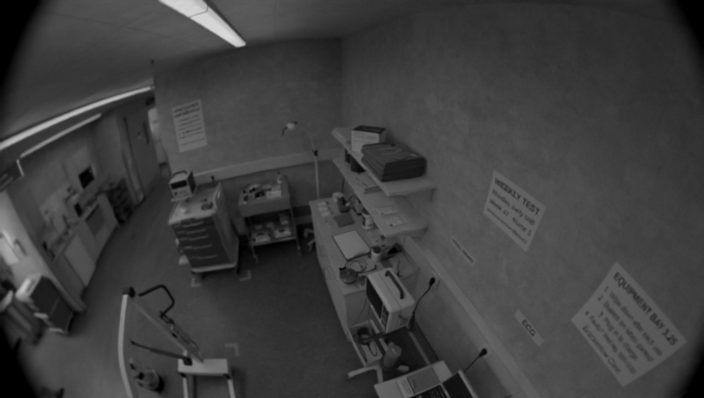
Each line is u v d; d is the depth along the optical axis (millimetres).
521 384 647
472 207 1078
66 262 1282
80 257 1677
